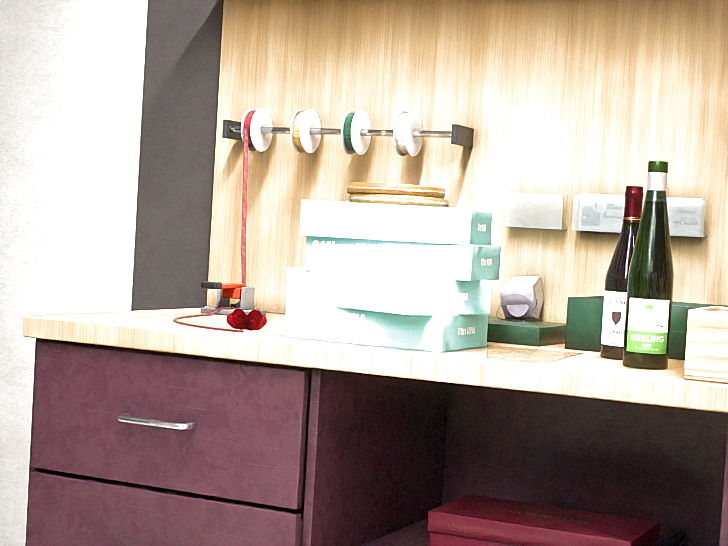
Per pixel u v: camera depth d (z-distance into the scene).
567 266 2.756
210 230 3.144
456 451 2.853
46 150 3.349
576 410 2.741
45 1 3.349
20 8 3.382
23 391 3.382
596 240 2.730
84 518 2.515
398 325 2.313
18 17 3.385
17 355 3.389
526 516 2.373
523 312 2.703
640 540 2.273
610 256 2.718
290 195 3.030
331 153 2.986
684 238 2.654
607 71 2.719
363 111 2.868
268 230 3.055
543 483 2.771
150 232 3.215
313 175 3.005
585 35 2.739
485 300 2.388
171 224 3.190
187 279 3.171
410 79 2.904
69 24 3.318
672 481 2.658
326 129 2.897
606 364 2.231
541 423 2.773
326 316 2.373
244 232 2.957
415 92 2.899
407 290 2.251
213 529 2.395
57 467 2.541
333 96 2.983
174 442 2.430
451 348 2.315
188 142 3.169
